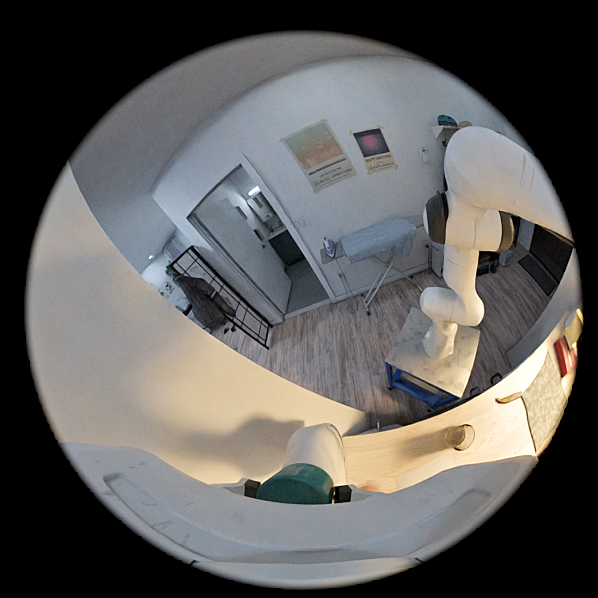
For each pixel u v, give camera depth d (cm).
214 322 156.8
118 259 9.1
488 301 94.7
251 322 218.7
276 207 129.3
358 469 34.6
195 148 72.2
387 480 26.7
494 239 11.9
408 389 93.5
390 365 75.5
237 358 23.3
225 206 184.4
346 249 129.2
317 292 256.5
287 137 79.6
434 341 52.4
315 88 38.2
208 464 10.7
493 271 98.3
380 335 157.2
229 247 179.7
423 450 28.0
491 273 102.3
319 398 43.5
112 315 8.0
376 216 132.3
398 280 186.8
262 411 23.2
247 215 272.5
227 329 334.8
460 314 33.5
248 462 15.4
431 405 76.5
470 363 44.0
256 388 24.4
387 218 132.1
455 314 35.1
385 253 162.9
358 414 80.1
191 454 9.9
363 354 154.7
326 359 173.9
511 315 66.5
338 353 171.0
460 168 6.3
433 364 56.5
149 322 12.3
